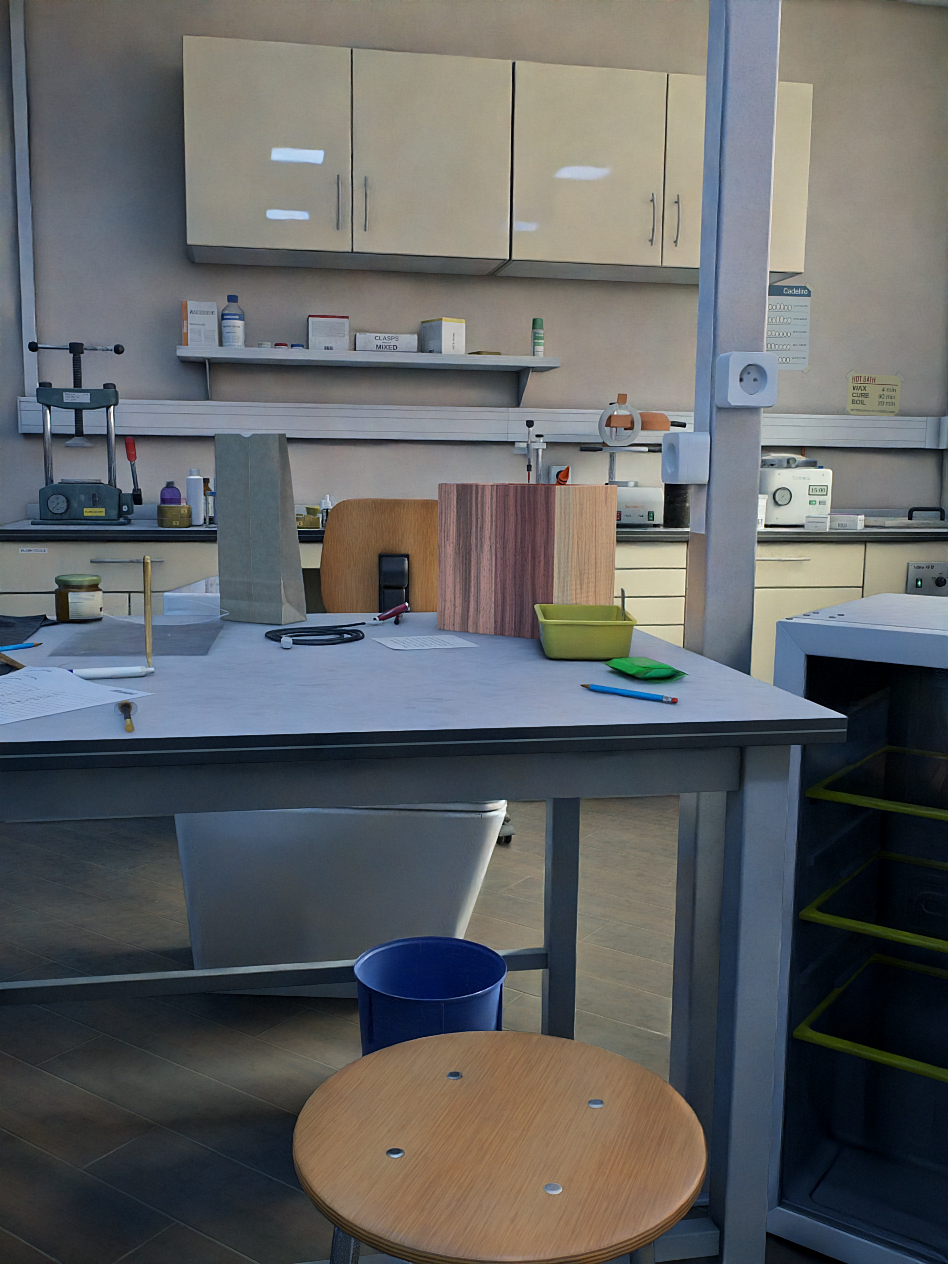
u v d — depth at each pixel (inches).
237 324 150.08
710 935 65.43
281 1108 76.66
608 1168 35.53
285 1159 71.03
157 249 152.38
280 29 151.45
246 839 89.48
